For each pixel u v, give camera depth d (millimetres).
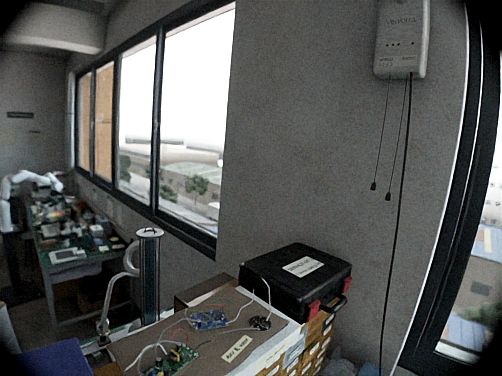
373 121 737
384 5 609
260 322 490
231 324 479
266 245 1074
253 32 1030
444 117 605
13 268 2395
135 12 2080
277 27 944
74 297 2639
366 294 789
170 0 1665
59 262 1956
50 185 3696
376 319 768
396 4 588
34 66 3958
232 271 1244
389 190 677
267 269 644
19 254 3310
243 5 1055
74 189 4232
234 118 1150
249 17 1038
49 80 4196
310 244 924
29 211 3023
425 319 756
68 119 3796
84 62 3132
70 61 4080
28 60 3859
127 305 2656
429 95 625
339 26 776
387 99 703
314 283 595
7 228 2311
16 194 3827
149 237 777
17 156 4078
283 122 965
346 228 824
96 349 793
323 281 607
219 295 569
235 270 1227
